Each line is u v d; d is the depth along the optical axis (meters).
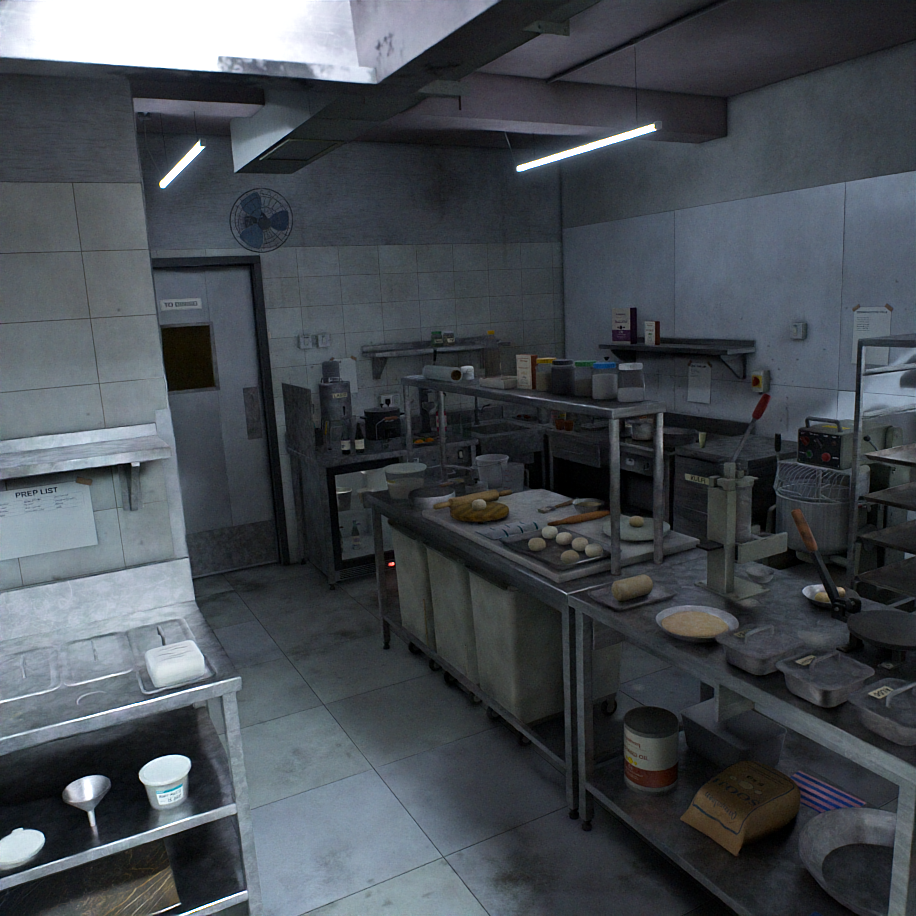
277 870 2.559
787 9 3.196
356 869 2.546
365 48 0.990
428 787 2.964
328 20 0.992
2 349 2.299
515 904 2.361
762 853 2.233
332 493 5.009
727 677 1.952
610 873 2.467
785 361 4.595
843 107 4.044
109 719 1.933
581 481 6.544
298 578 5.340
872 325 4.078
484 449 5.465
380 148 5.493
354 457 5.000
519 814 2.779
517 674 3.088
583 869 2.492
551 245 6.276
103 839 2.015
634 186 5.498
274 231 5.237
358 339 5.631
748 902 2.056
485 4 0.742
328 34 0.994
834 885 2.087
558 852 2.576
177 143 4.873
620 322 5.589
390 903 2.392
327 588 5.122
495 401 6.248
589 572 2.681
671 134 4.598
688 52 3.738
